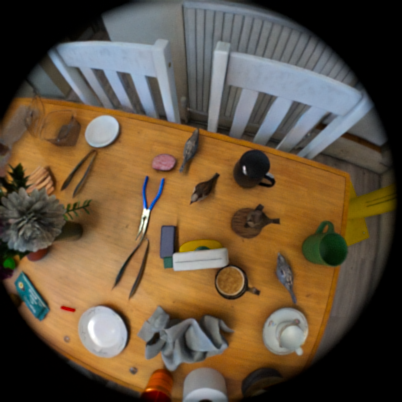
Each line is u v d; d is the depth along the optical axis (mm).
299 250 503
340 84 356
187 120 1440
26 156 607
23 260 520
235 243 514
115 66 473
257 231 512
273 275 491
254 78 420
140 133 606
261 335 455
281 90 429
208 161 574
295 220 523
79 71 1617
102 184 569
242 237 515
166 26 754
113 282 500
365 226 1208
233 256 507
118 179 571
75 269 511
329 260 458
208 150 583
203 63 846
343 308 1098
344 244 424
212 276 496
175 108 583
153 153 587
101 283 500
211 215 535
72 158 595
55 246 528
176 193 554
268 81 416
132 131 609
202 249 291
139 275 488
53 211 275
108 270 508
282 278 448
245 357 442
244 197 544
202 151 583
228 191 550
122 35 839
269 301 475
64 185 563
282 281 451
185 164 575
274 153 576
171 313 477
